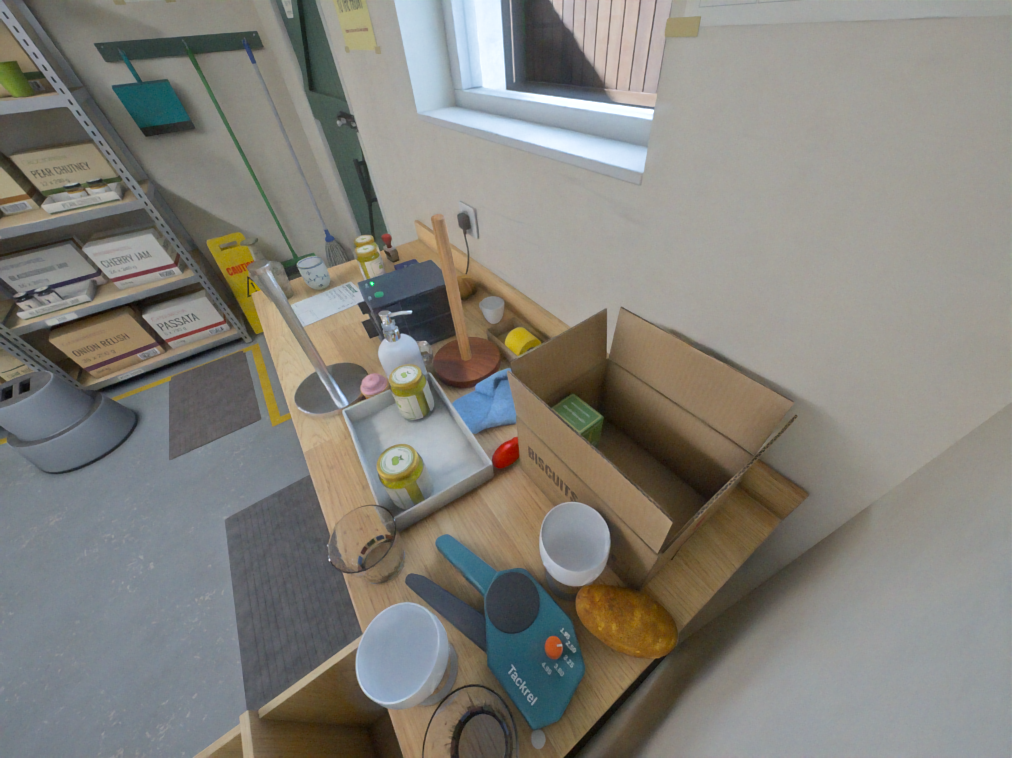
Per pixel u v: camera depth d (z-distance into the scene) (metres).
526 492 0.636
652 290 0.609
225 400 2.122
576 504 0.468
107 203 1.825
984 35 0.260
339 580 1.390
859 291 0.383
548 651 0.429
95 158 1.852
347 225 2.647
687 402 0.538
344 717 0.892
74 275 2.041
